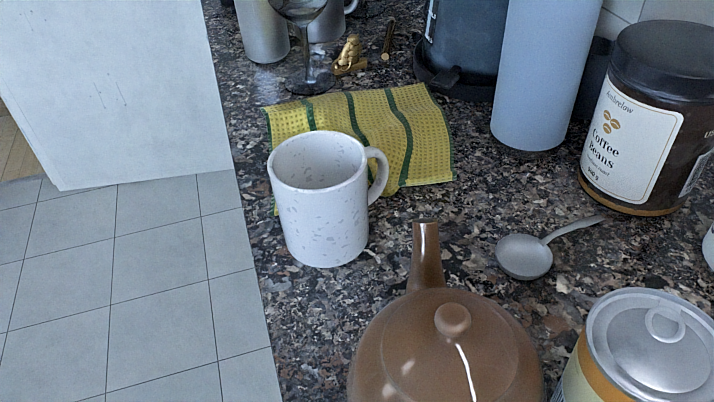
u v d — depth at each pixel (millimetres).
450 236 479
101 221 1846
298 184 474
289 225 430
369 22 826
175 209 1872
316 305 430
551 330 401
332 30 769
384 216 503
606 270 440
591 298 421
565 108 504
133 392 1357
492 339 278
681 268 438
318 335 409
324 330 412
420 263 363
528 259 449
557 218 488
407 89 664
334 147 455
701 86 385
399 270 453
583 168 507
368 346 299
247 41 717
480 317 288
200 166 1985
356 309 425
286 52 740
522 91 494
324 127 593
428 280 365
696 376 257
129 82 1712
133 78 1705
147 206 1892
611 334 277
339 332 410
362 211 433
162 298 1579
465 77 633
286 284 448
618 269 441
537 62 468
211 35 822
